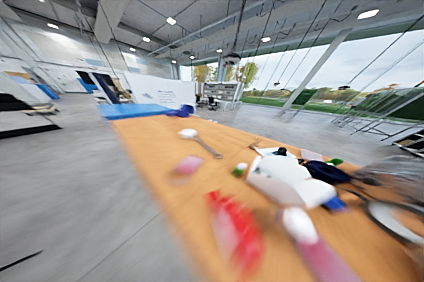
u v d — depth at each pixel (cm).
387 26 451.6
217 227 19.8
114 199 88.5
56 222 71.4
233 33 596.5
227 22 593.7
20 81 430.4
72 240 63.8
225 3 469.5
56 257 57.2
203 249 16.9
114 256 59.0
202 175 31.8
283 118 489.1
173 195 25.1
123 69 1075.2
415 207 18.9
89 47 850.5
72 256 57.9
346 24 485.9
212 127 76.3
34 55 713.7
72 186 96.9
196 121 88.6
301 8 399.7
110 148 159.4
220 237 18.4
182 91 284.8
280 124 375.8
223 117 419.9
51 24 645.0
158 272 54.9
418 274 15.9
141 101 223.8
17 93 366.5
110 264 56.3
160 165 34.7
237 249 12.0
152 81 216.0
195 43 752.2
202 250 16.8
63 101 511.0
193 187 27.6
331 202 22.7
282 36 642.0
